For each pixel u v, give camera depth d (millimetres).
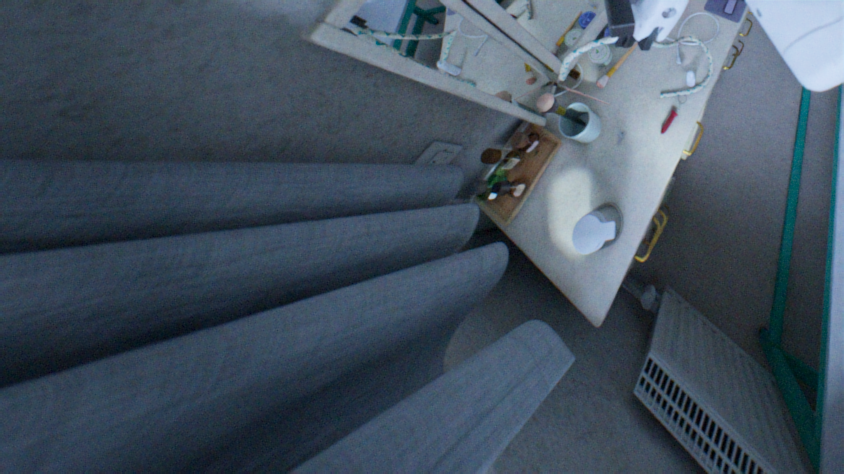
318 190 300
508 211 628
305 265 253
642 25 352
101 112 242
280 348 191
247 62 303
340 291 239
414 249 356
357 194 335
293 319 203
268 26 306
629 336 781
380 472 179
